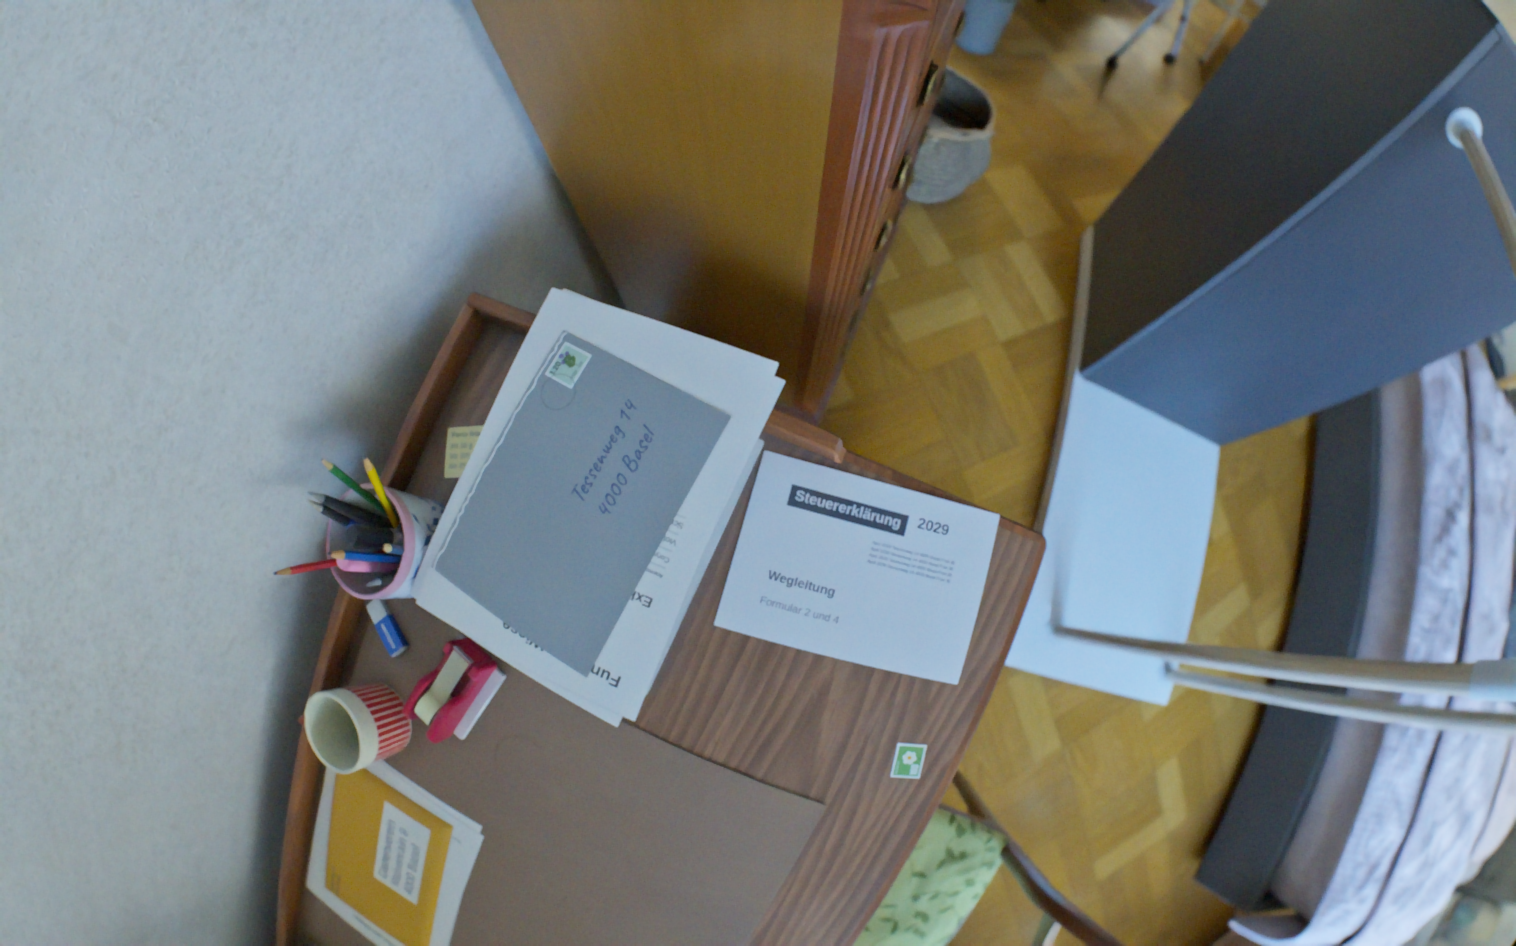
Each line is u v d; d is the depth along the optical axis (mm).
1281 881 628
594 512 415
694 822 436
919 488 498
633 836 433
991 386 1291
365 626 483
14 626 120
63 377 163
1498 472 465
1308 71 393
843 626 472
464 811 438
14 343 113
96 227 157
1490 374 512
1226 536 1179
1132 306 994
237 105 228
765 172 467
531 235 697
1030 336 1316
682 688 467
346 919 393
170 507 290
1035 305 1334
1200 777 1032
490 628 399
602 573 405
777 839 430
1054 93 1514
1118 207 1144
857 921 407
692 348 441
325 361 439
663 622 397
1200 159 752
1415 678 217
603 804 441
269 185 295
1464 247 257
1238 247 623
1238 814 892
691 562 406
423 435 511
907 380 1300
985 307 1336
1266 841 737
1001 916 993
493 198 586
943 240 1380
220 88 206
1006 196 1411
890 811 434
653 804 441
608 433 427
